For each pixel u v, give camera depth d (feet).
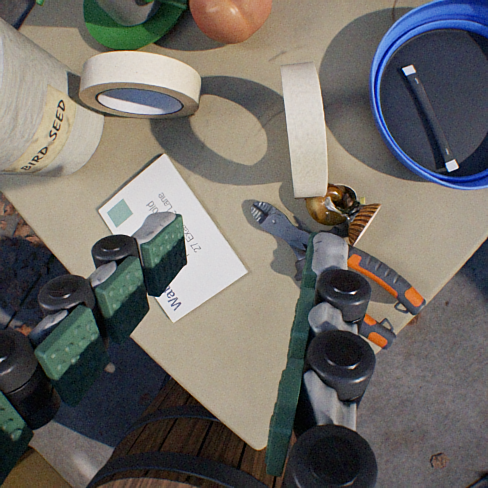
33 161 0.929
